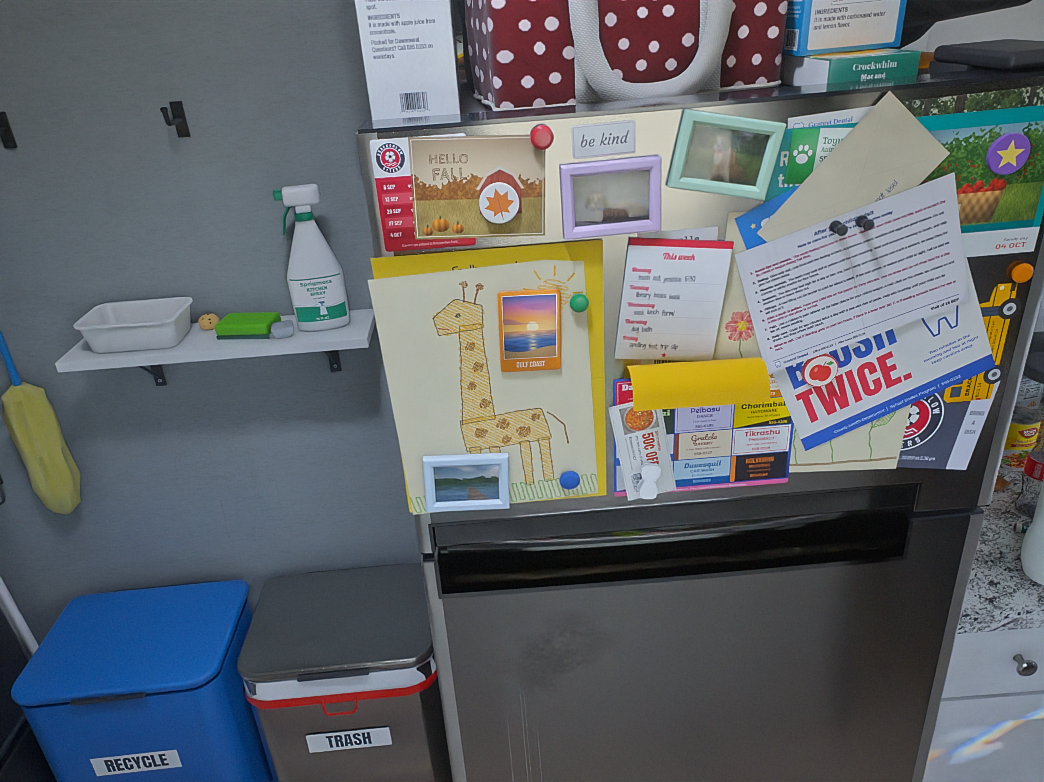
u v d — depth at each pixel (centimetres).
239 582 179.4
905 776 117.2
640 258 78.5
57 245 150.1
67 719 156.6
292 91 140.3
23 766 173.8
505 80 80.0
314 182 147.4
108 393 164.1
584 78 80.9
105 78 137.8
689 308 81.1
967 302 82.9
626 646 102.2
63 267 152.0
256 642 161.9
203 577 186.4
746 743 111.5
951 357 85.7
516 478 89.6
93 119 140.6
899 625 103.6
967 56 79.8
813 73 83.4
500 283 79.2
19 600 186.1
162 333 144.1
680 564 103.1
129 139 142.4
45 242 149.7
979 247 80.5
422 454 87.5
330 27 136.2
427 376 83.3
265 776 182.3
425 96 84.1
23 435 158.0
